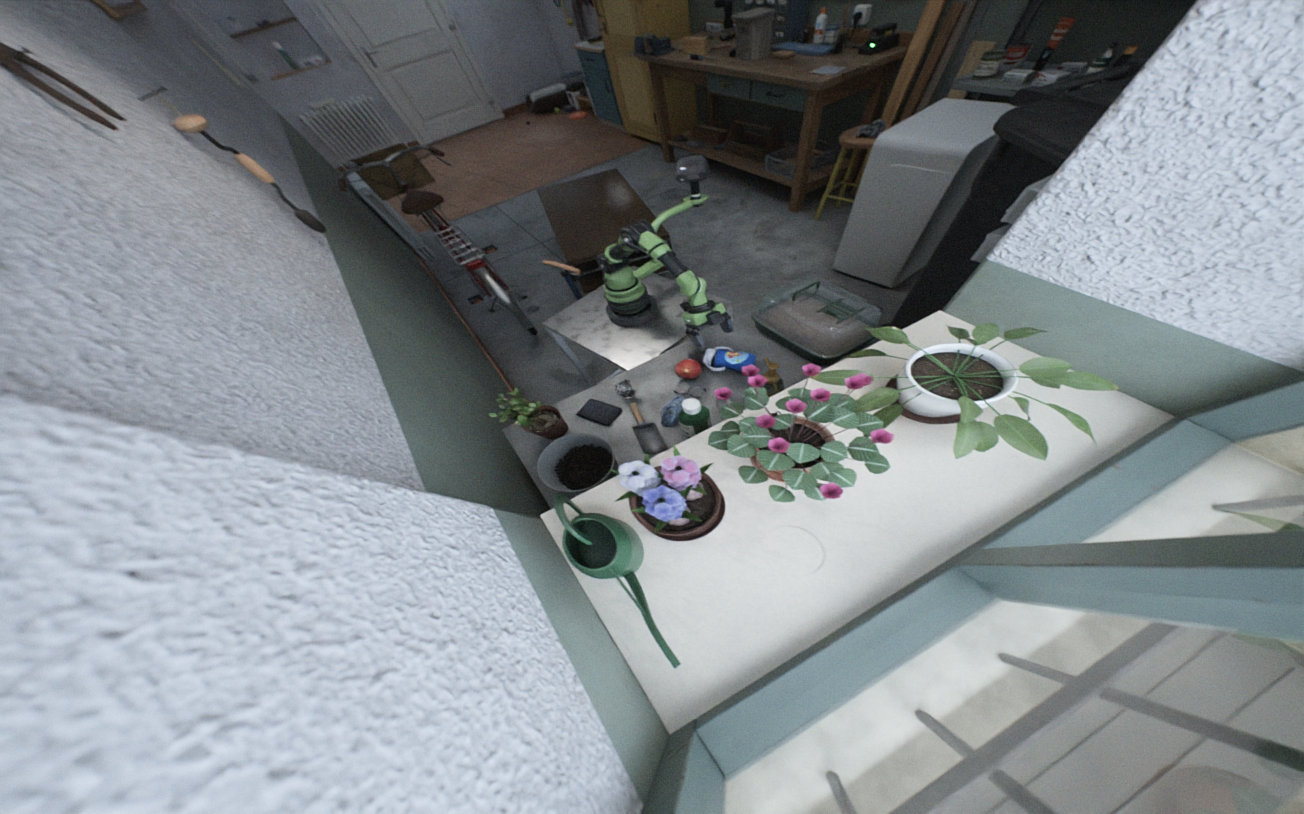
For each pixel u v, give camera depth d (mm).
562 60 4863
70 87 575
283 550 248
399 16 4058
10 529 157
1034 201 591
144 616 171
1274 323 485
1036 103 1005
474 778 243
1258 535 248
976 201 1154
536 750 301
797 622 554
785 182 2688
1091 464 614
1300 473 563
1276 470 572
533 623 431
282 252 828
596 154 3980
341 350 718
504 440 1217
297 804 168
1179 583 272
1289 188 412
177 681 165
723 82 2462
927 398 618
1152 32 1491
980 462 644
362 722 213
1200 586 261
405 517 379
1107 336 635
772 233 2691
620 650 569
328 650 226
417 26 4173
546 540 654
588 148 4107
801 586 580
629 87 3554
